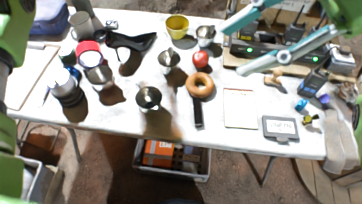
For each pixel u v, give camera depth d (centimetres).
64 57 75.9
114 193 120.7
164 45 85.3
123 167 129.4
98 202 117.4
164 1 142.2
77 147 122.2
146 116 67.4
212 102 70.9
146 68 78.4
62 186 121.1
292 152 62.1
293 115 68.9
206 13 144.1
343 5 19.8
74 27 80.2
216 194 122.1
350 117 68.8
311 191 119.3
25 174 106.0
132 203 118.1
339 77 76.4
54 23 82.2
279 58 25.0
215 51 84.2
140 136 65.0
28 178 106.2
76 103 68.2
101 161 130.8
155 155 126.7
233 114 67.8
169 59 77.9
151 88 66.1
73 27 79.9
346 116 69.0
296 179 127.2
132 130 64.6
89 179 124.4
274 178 127.6
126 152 134.7
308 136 64.8
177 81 75.4
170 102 70.5
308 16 84.7
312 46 23.6
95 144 136.8
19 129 140.2
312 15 84.0
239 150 64.3
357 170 102.5
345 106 71.3
